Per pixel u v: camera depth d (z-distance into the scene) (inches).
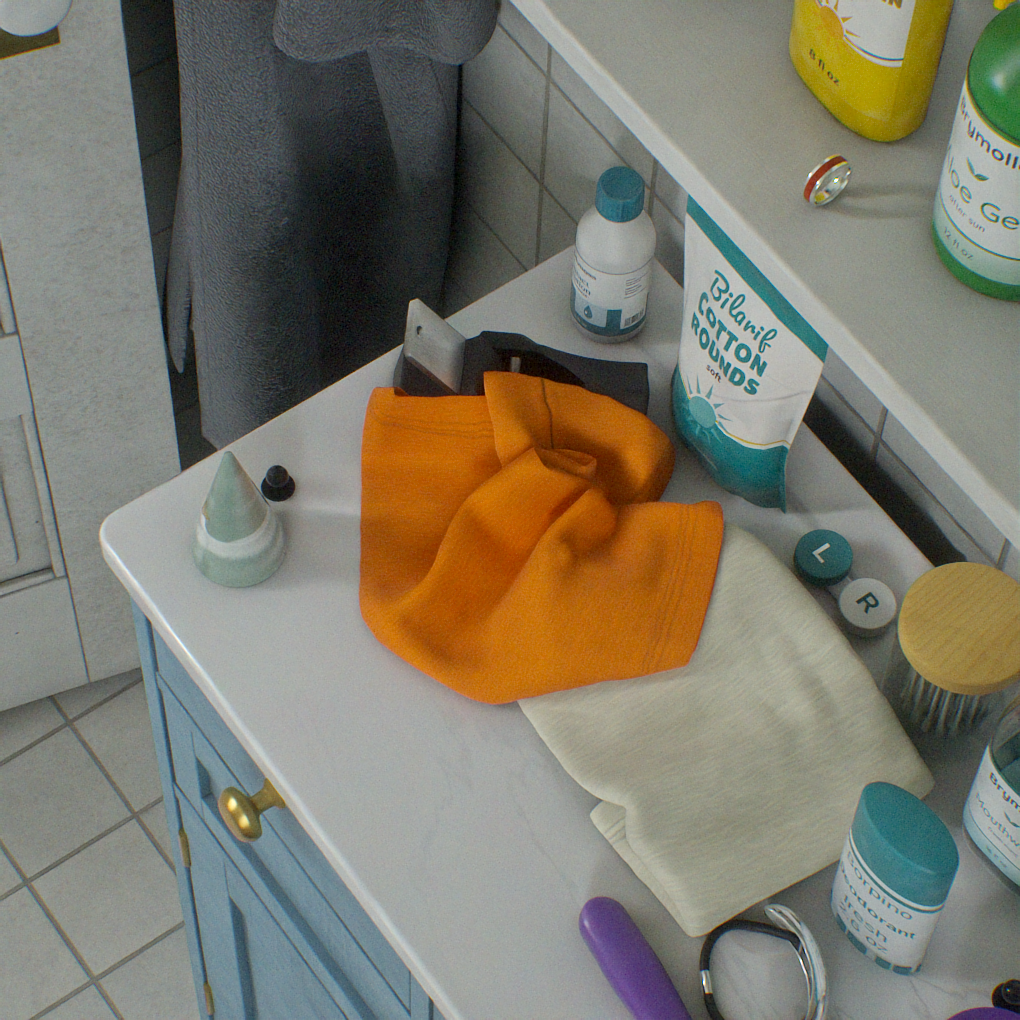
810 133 51.10
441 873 61.25
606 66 51.76
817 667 61.96
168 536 65.28
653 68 51.76
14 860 97.92
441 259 81.55
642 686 62.64
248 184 74.73
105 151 77.46
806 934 60.00
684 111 51.28
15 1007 95.25
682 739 61.93
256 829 65.03
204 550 64.13
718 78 51.69
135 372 86.35
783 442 63.99
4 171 76.62
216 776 70.38
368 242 82.61
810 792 61.52
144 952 96.34
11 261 79.85
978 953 60.64
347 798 62.08
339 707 63.19
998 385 48.48
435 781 62.34
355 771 62.42
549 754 62.74
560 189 74.91
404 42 71.29
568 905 60.95
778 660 62.44
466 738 62.89
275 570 64.79
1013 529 47.43
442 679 63.16
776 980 60.21
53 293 81.72
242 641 63.96
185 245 81.34
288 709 63.14
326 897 66.85
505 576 64.52
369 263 83.39
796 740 61.26
